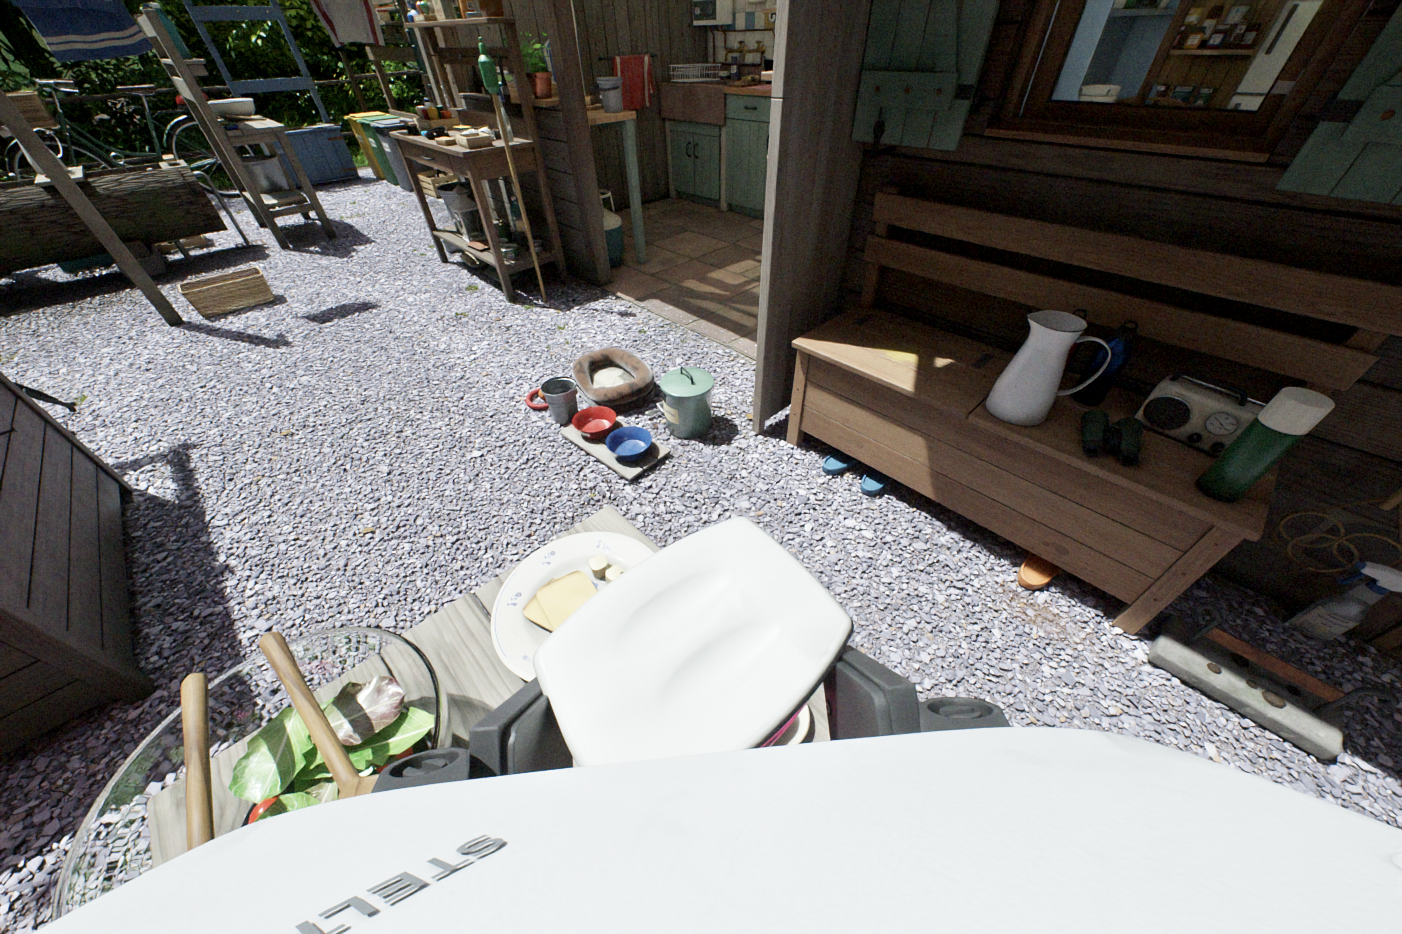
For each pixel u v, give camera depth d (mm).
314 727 350
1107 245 1228
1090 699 1197
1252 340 1125
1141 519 1163
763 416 1952
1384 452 1107
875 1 1303
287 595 1484
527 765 87
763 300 1625
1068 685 1230
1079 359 1448
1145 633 1331
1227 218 1108
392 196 5127
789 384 1991
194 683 377
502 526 1663
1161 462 1158
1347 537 1180
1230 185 1081
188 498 1807
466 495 1786
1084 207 1276
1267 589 1398
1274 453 962
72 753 1162
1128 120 1227
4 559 1083
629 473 1801
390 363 2512
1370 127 871
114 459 1977
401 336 2734
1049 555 1379
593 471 1875
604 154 4198
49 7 2206
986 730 52
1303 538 1288
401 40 4714
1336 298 1009
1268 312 1132
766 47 4013
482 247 3098
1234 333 1141
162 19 3097
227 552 1609
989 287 1468
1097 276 1324
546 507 1719
